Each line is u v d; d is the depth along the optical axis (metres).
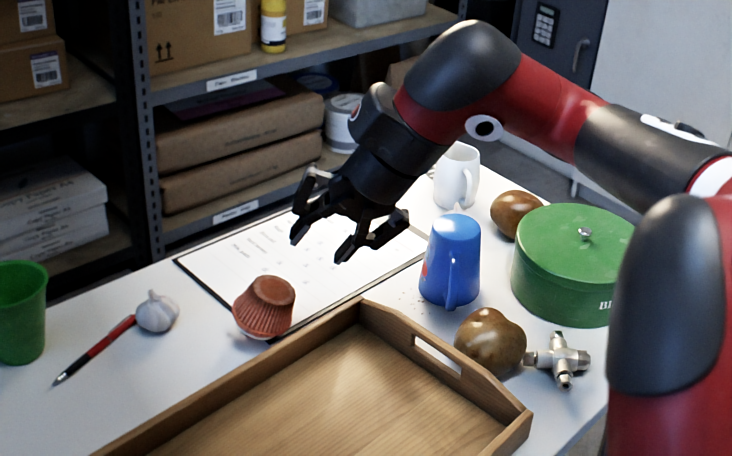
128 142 1.840
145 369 0.858
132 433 0.732
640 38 2.419
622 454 0.431
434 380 0.922
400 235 1.177
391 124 0.777
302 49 2.234
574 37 2.694
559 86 0.829
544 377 0.973
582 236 1.101
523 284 1.079
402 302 1.049
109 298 0.945
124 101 1.788
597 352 1.033
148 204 1.958
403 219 0.879
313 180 0.818
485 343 0.926
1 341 0.793
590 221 1.159
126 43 1.734
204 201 2.168
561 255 1.068
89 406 0.797
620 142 0.725
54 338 0.869
